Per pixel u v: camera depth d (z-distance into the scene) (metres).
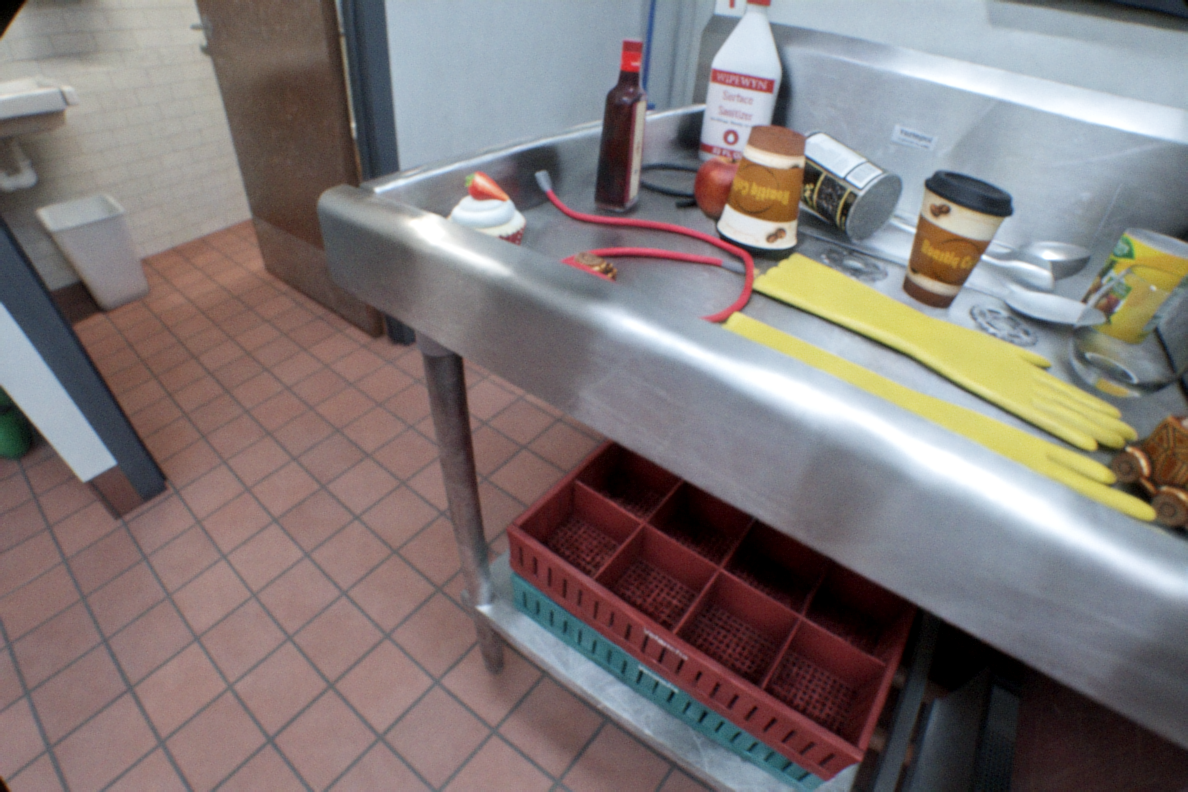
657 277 0.467
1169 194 0.513
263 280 2.147
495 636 0.903
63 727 0.820
